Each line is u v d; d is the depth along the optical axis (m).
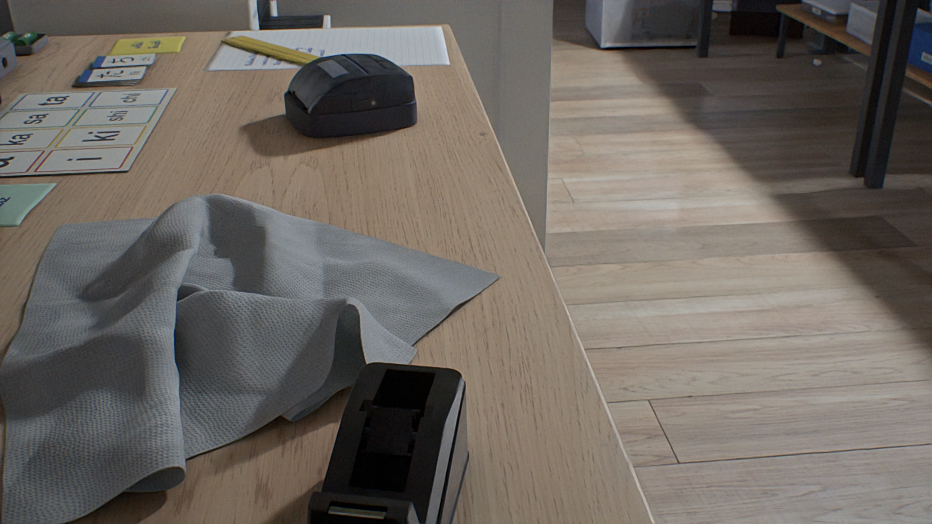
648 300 2.150
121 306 0.572
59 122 0.956
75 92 1.052
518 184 2.219
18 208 0.758
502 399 0.519
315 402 0.506
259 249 0.659
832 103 3.489
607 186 2.771
